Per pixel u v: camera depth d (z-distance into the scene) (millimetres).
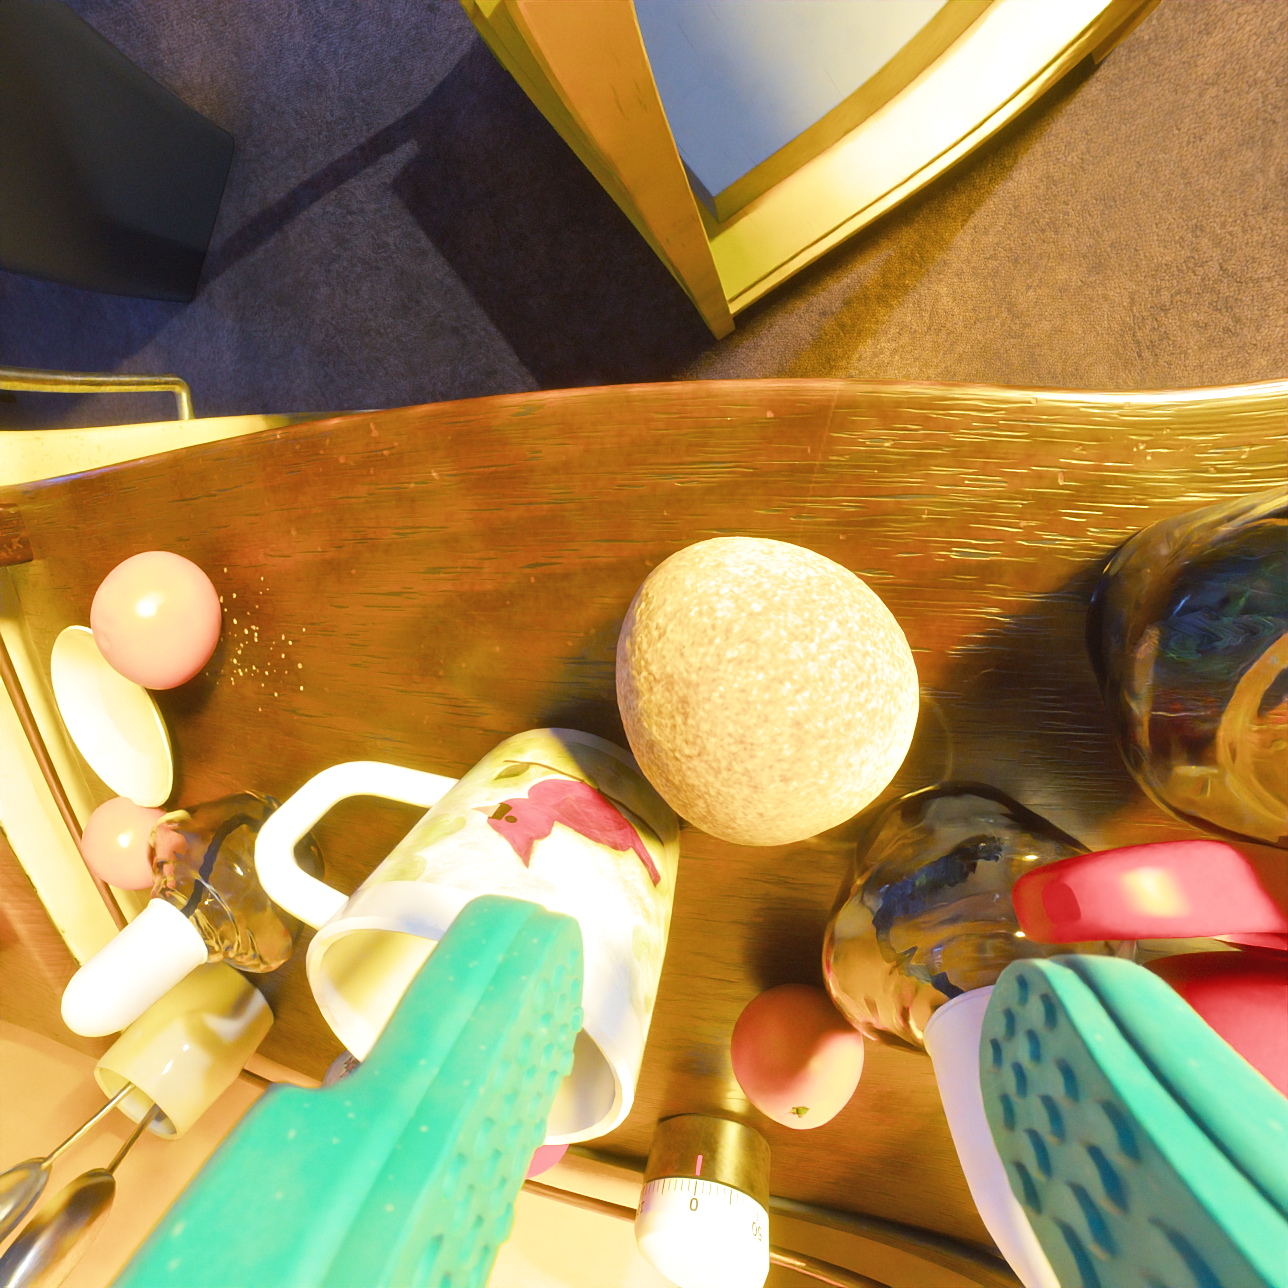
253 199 922
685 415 155
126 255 845
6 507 244
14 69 658
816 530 156
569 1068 54
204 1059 284
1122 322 658
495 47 635
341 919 118
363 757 230
